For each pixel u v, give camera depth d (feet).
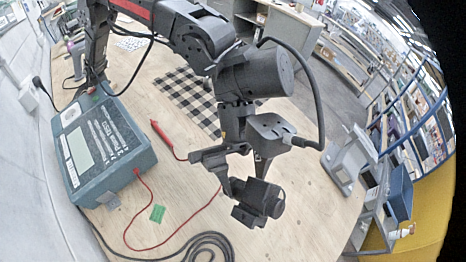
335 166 1.167
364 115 5.477
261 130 0.497
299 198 1.203
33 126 1.106
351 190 1.113
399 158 2.040
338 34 12.314
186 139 1.460
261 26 5.442
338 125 5.102
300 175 1.288
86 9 0.565
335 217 1.093
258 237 1.100
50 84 2.139
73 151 1.069
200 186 1.284
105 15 0.697
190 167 1.351
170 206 1.225
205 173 1.327
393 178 1.881
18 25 0.990
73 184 0.963
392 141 2.365
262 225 0.751
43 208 0.775
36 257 0.475
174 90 1.717
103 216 1.190
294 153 1.380
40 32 2.346
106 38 1.008
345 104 5.692
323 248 0.992
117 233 1.136
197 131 1.492
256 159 0.909
